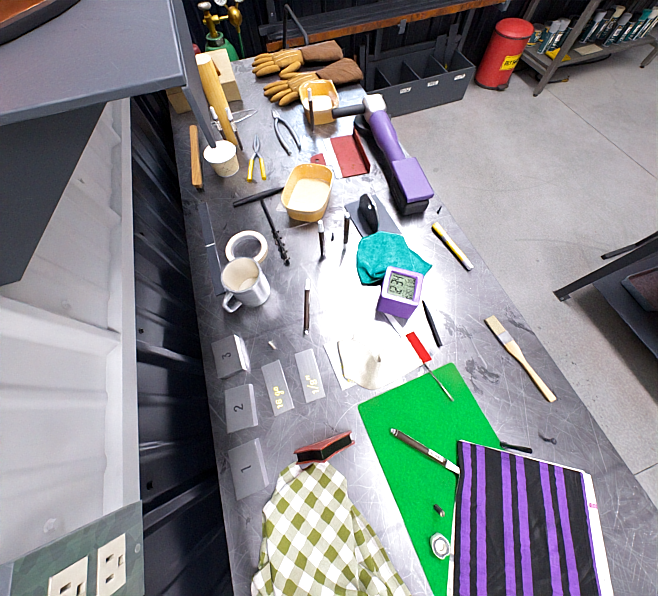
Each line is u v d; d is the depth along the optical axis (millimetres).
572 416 497
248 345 571
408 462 469
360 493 456
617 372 1359
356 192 751
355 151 819
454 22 2140
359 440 490
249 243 686
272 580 384
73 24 111
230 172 782
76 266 363
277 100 929
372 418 501
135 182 606
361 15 1752
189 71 110
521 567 404
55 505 248
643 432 1244
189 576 383
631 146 2059
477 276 627
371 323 585
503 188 1912
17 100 88
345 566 404
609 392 1321
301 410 514
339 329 581
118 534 230
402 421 497
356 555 418
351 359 540
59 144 163
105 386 346
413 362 541
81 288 358
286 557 396
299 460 452
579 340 1434
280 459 480
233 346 546
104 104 153
